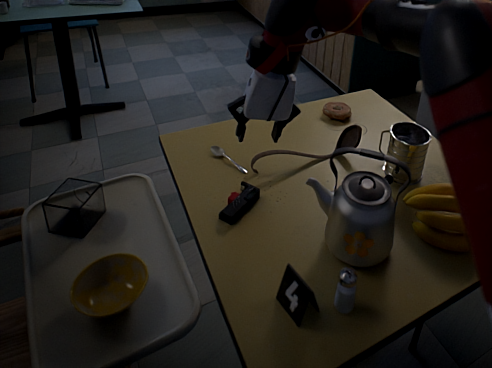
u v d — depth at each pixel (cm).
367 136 126.3
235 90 291.5
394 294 79.3
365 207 79.8
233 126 124.2
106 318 69.3
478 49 42.1
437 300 79.0
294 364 66.2
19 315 86.2
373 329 72.7
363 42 263.2
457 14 45.3
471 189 38.6
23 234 81.2
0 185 190.2
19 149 214.0
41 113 244.6
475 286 83.8
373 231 79.8
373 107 142.6
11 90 263.7
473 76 41.2
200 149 112.9
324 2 80.2
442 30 45.4
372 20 77.1
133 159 216.1
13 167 201.7
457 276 84.3
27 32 239.5
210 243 85.7
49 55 312.4
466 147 39.8
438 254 88.9
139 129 239.9
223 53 345.8
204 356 133.5
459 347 144.3
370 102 145.5
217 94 284.2
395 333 72.8
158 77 297.9
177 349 134.6
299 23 77.2
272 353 67.4
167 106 264.7
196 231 88.1
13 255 158.3
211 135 119.1
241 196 95.3
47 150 215.7
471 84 41.2
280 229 90.7
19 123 233.8
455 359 140.5
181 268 78.6
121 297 72.1
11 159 206.7
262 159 111.6
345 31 85.9
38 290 72.2
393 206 83.4
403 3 73.9
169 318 70.5
